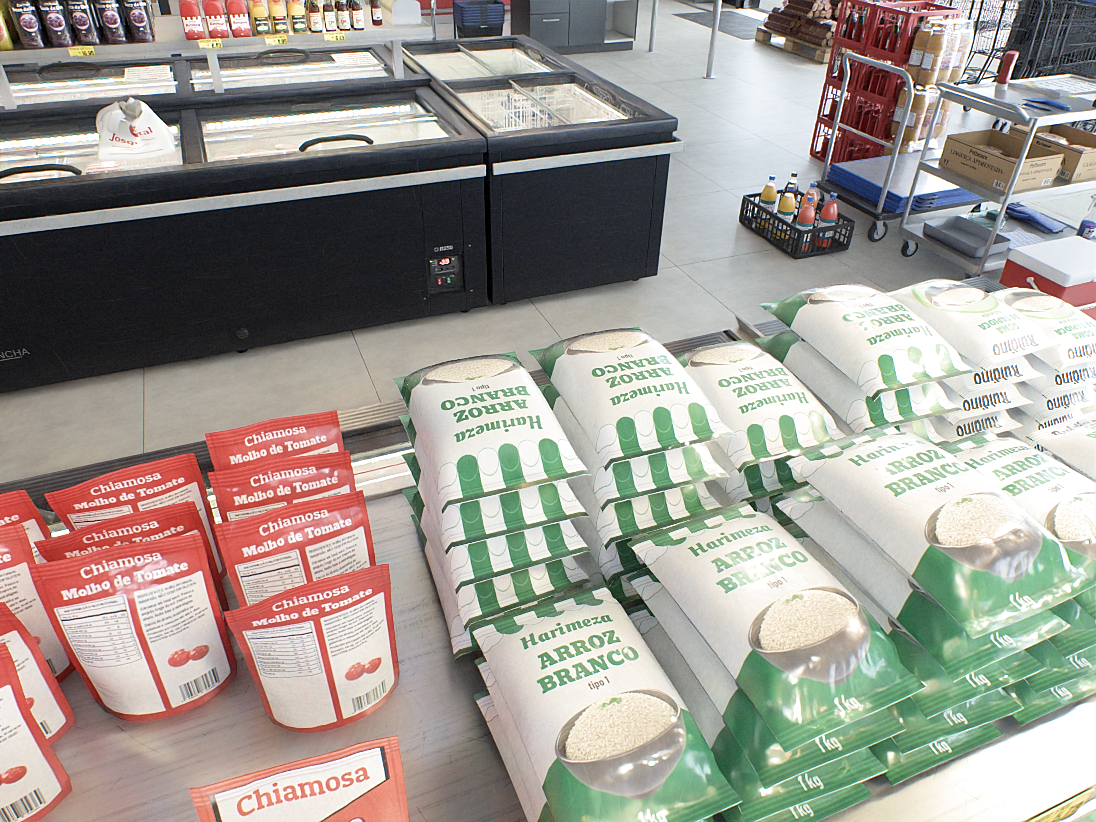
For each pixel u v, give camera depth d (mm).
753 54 8281
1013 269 3539
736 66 7827
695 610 646
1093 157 3772
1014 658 695
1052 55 5778
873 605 698
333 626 689
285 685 706
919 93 4723
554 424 743
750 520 714
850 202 4443
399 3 3479
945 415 965
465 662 817
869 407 880
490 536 722
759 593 631
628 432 750
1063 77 4050
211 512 853
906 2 4892
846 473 689
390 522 982
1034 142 3935
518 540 773
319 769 541
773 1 11053
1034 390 1049
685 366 920
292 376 3236
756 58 8131
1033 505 722
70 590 680
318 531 749
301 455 856
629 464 783
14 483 1470
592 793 562
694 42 8718
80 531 707
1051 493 735
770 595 629
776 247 4351
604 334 862
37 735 649
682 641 685
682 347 1908
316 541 748
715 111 6513
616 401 765
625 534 800
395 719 763
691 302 3816
